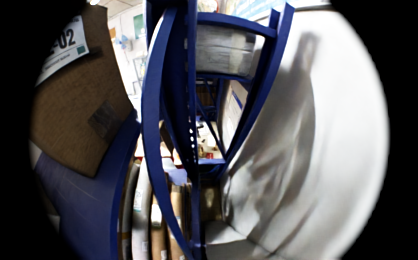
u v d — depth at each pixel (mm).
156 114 80
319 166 144
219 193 1463
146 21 57
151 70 67
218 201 1389
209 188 1534
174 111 251
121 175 78
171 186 512
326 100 119
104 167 73
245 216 525
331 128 114
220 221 1083
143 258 151
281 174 297
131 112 143
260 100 310
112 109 93
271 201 320
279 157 320
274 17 111
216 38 204
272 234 234
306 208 146
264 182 400
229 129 1018
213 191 1502
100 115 72
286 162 279
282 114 302
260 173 445
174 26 93
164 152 954
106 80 70
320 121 147
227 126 1093
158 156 85
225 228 736
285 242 150
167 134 456
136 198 359
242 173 673
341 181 69
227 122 1095
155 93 76
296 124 238
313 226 92
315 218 100
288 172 262
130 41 985
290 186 239
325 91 115
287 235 162
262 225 325
